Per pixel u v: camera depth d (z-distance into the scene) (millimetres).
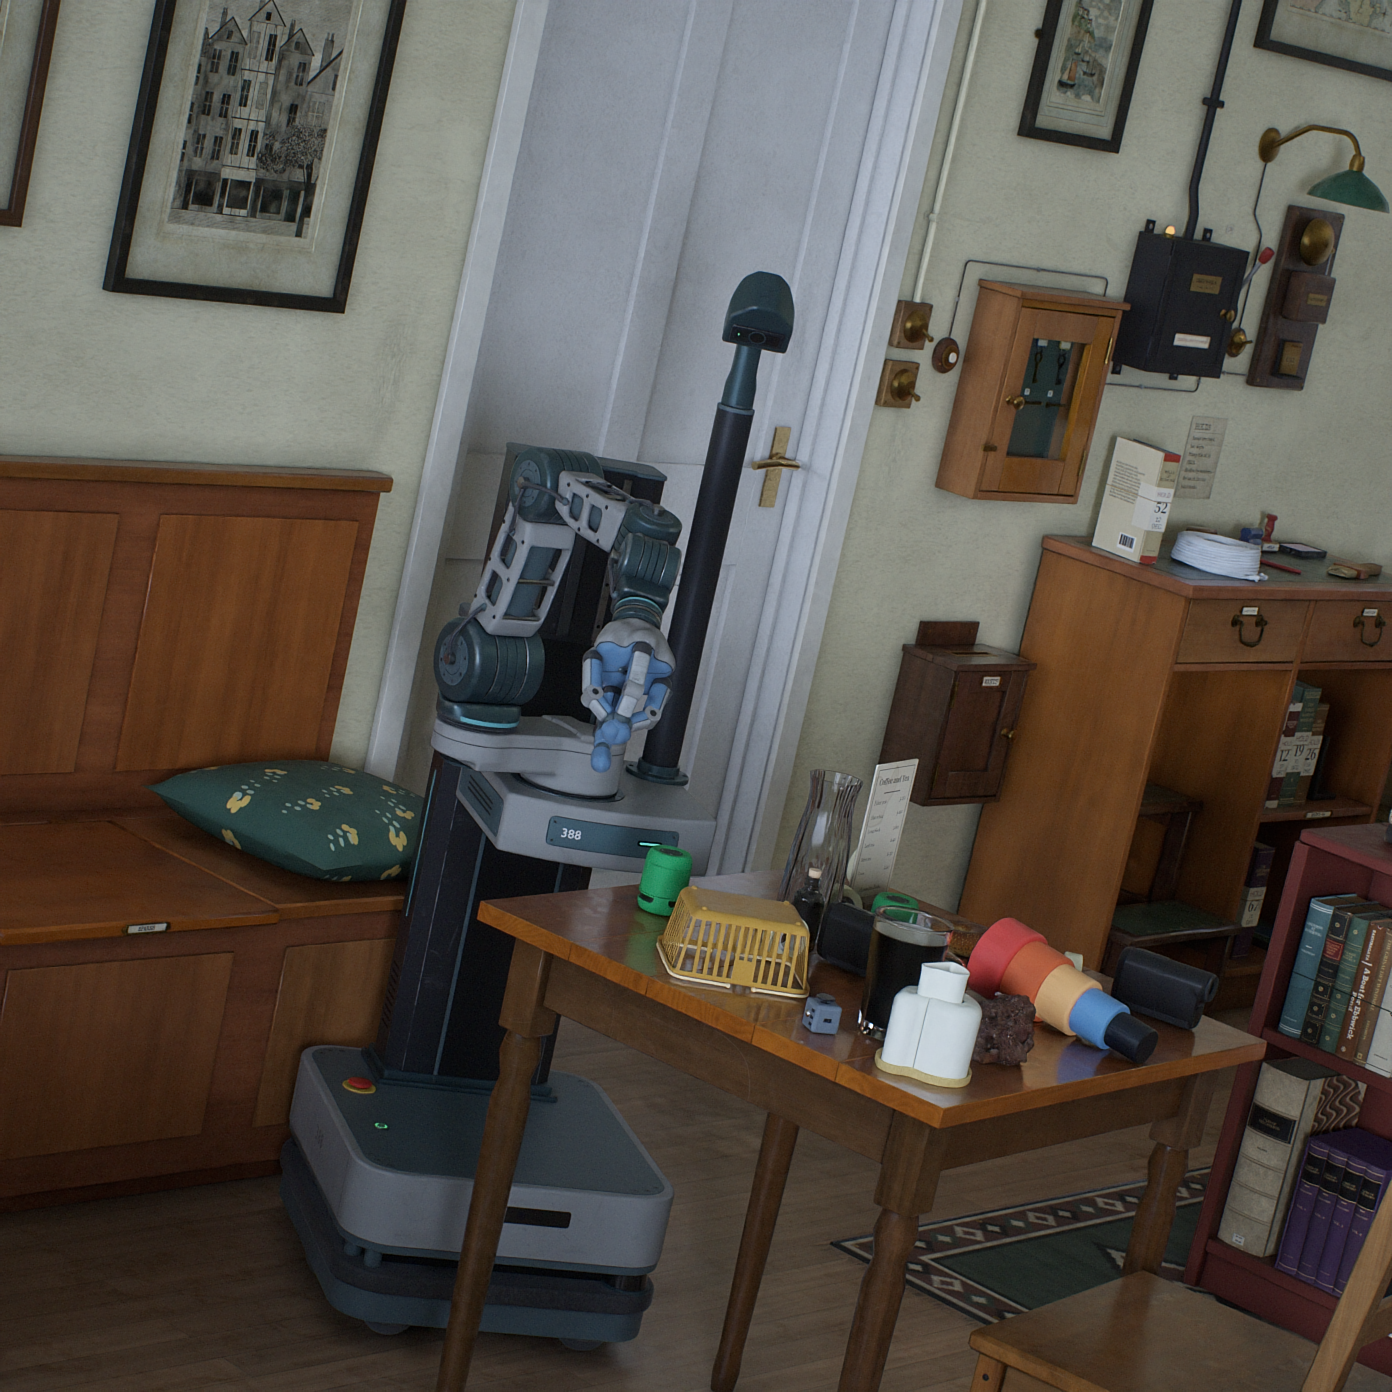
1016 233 6702
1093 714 6956
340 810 5289
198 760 5533
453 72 5551
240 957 5125
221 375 5395
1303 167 7331
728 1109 6118
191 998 5071
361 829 5265
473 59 5573
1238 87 7081
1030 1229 5827
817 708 6694
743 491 6475
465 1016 5100
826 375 6499
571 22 5831
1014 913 7092
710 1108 6103
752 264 6330
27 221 5046
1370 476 7882
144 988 4999
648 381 6205
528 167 5860
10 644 5195
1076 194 6800
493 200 5674
